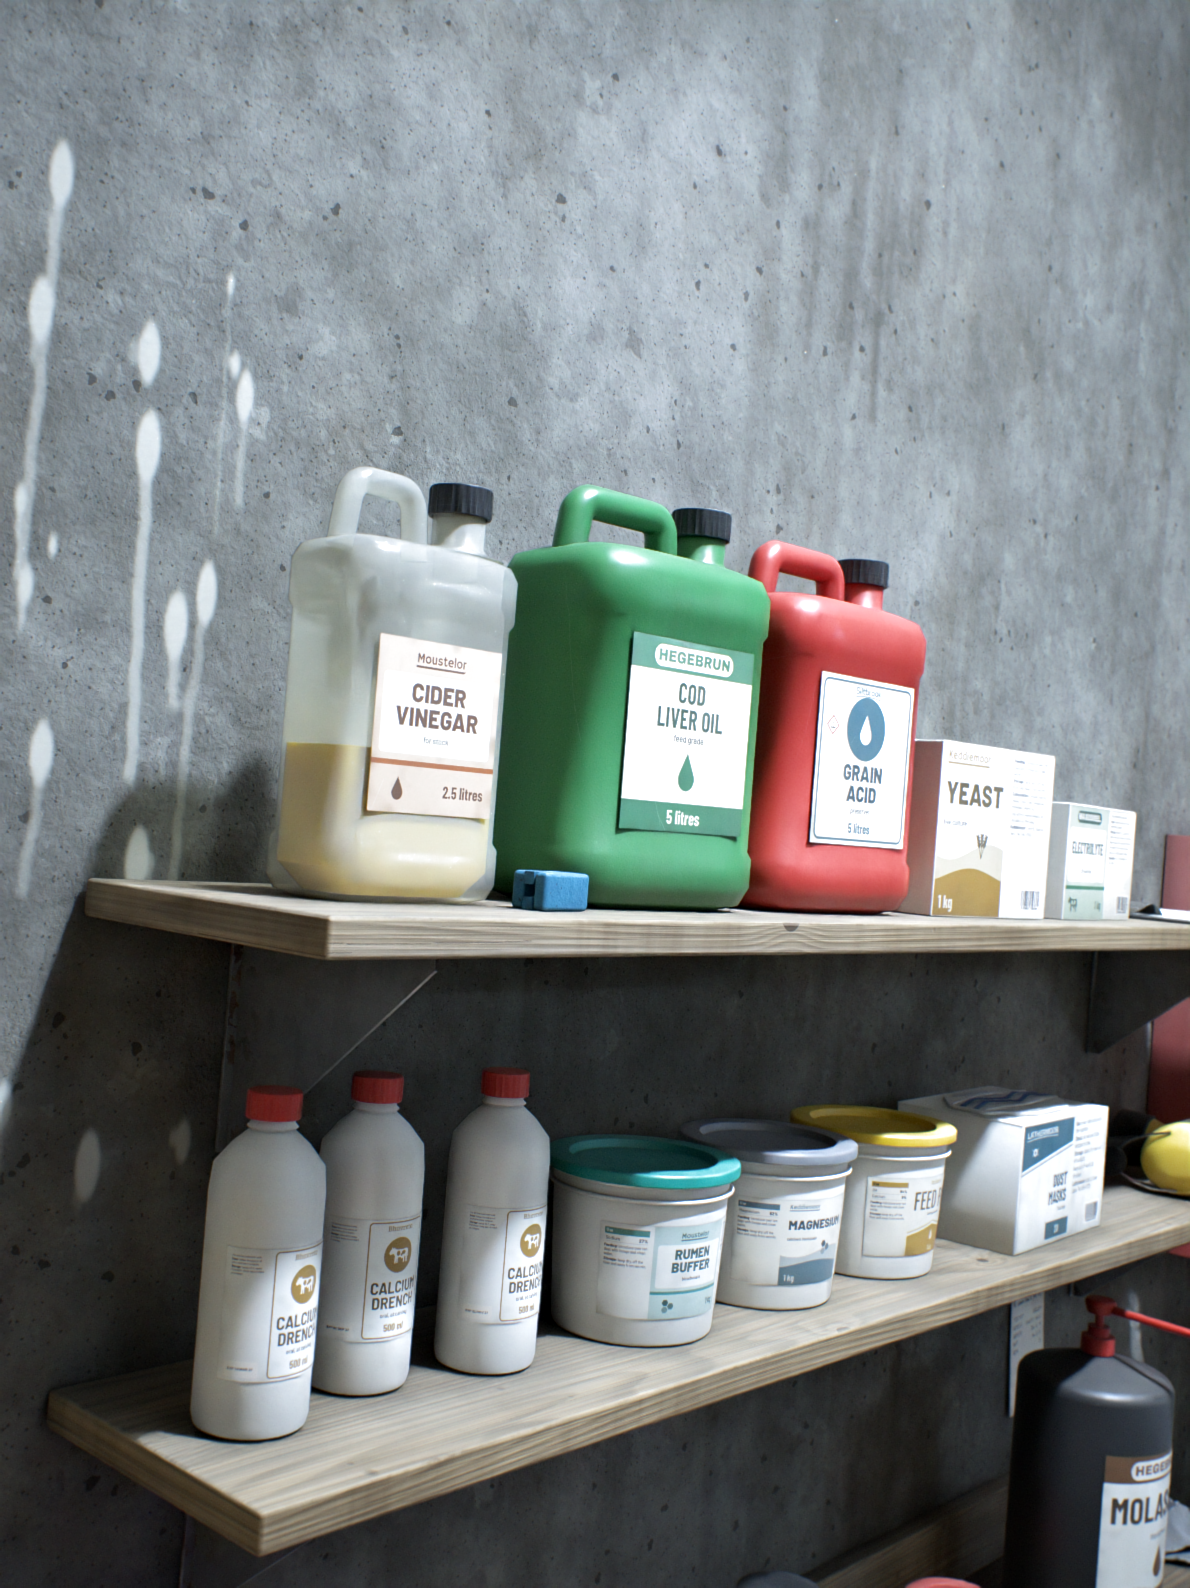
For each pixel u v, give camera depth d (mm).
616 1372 1091
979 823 1413
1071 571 1909
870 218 1571
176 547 1025
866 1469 1670
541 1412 1007
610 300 1307
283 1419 930
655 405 1353
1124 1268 1947
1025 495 1820
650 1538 1417
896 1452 1711
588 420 1295
